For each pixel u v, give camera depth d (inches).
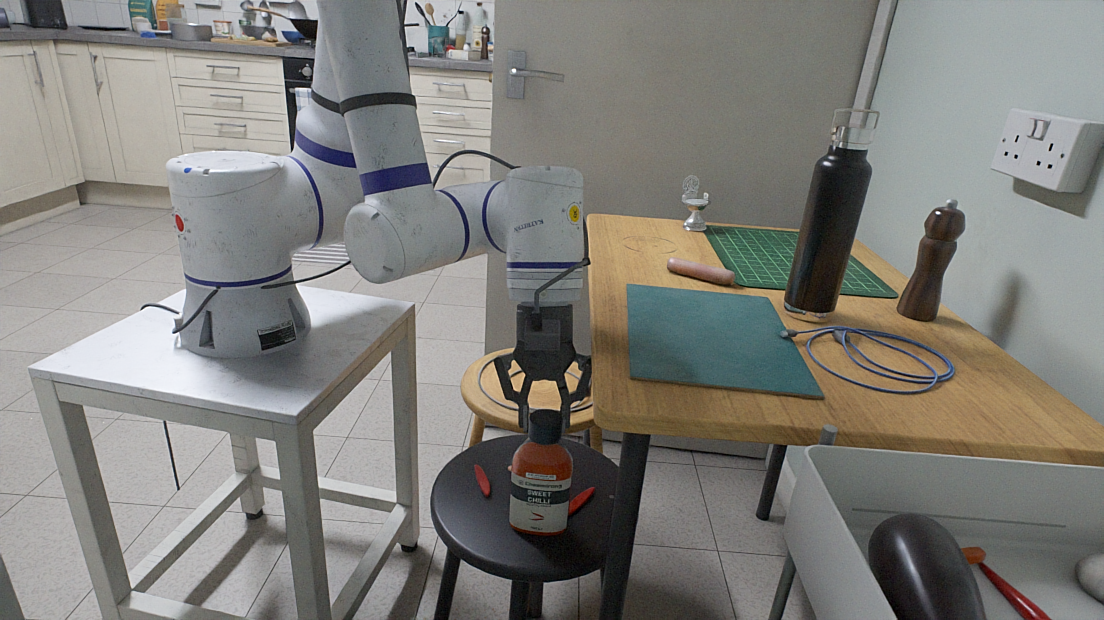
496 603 53.16
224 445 69.62
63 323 92.51
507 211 32.26
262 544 57.23
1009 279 36.58
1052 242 33.59
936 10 46.25
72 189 139.70
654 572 57.39
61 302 98.67
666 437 73.96
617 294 38.60
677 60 57.97
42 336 88.64
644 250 46.78
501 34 58.66
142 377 36.71
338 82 30.08
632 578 56.59
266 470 58.05
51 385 37.05
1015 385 31.34
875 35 54.16
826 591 21.82
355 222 30.59
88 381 36.35
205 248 37.36
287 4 146.44
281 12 147.16
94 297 101.09
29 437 68.58
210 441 70.08
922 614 20.35
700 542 61.20
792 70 57.29
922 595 20.68
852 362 32.41
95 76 130.46
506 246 33.15
